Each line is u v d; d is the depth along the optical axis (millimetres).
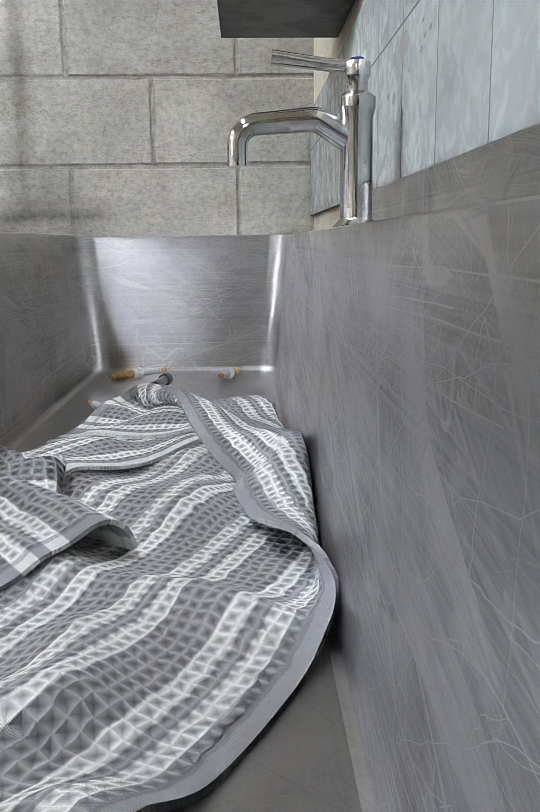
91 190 1916
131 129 1891
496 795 158
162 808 239
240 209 1938
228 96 1883
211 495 528
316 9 1197
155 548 464
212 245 1110
